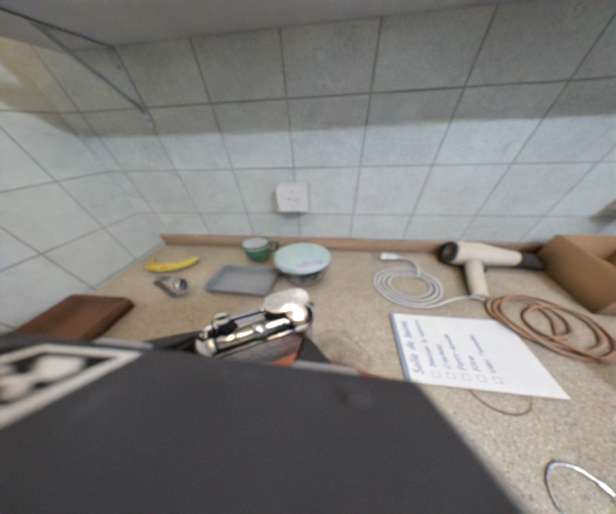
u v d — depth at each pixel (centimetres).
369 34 30.8
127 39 32.7
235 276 54.2
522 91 33.6
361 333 38.1
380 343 36.2
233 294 48.6
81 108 43.2
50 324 42.3
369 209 53.6
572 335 35.1
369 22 30.0
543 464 22.8
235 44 33.3
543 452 23.6
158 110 41.8
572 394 28.5
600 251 49.7
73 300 46.0
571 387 29.2
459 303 43.5
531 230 52.8
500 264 50.8
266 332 9.0
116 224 57.3
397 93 35.6
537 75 32.0
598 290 39.2
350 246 62.7
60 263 46.1
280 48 33.1
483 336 36.3
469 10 28.2
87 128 46.2
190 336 9.6
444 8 27.9
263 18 28.3
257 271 55.3
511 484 21.7
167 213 62.9
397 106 36.9
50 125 43.0
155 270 55.9
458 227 54.7
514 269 52.6
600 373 30.6
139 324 42.0
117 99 41.2
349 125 40.0
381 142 41.6
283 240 64.1
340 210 54.9
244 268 55.5
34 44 32.9
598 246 48.9
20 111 38.9
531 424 25.8
